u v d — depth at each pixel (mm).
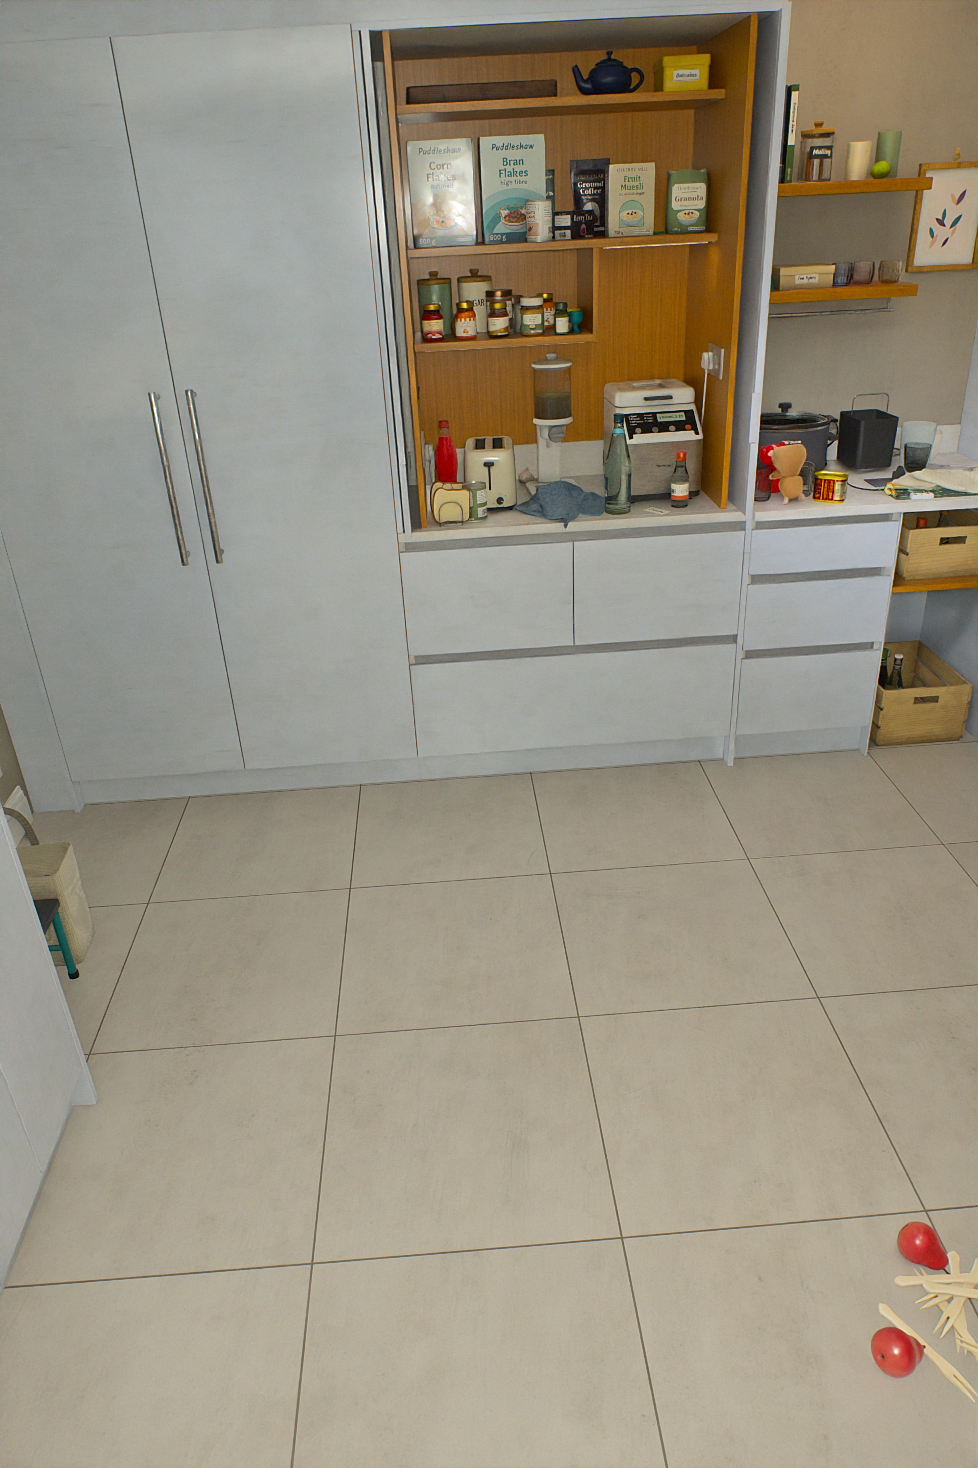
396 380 2754
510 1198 2012
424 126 3036
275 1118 2221
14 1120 1872
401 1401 1675
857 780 3364
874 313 3375
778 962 2590
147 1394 1704
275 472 2924
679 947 2661
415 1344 1759
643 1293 1822
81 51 2417
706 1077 2264
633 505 3176
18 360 2739
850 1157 2056
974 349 3436
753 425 2886
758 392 2825
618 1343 1743
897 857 2968
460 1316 1801
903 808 3199
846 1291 1805
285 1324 1803
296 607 3124
